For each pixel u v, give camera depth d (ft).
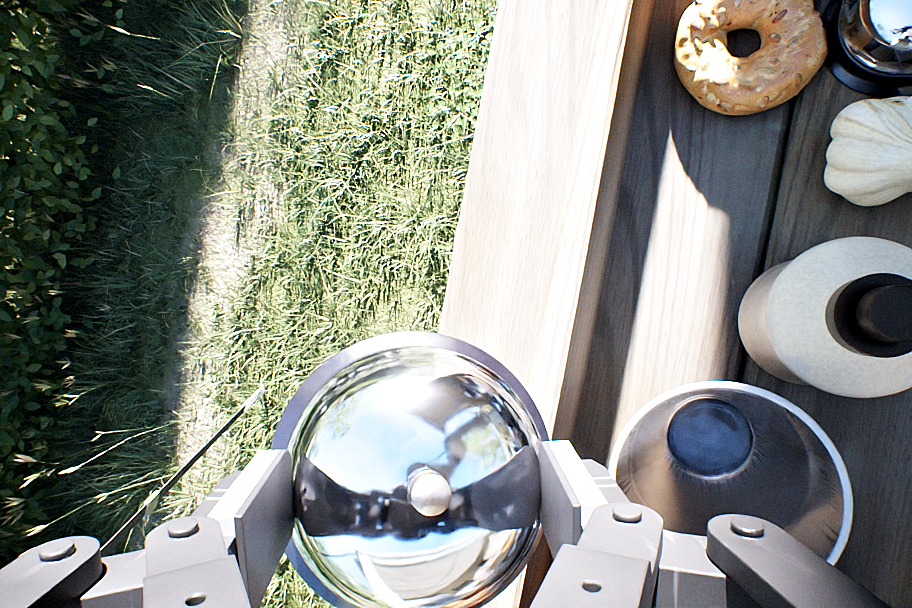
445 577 0.429
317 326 6.716
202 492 7.267
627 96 1.174
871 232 1.129
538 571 1.205
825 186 1.162
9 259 7.345
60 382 7.697
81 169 7.600
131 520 3.383
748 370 1.202
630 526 0.326
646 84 1.302
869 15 1.042
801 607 0.252
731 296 1.218
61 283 8.150
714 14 1.174
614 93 1.045
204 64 7.588
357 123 6.748
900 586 1.086
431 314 6.249
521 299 1.252
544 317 1.069
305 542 0.479
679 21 1.281
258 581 0.384
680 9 1.281
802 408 1.159
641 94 1.305
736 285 1.215
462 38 6.220
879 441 1.109
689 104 1.266
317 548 0.442
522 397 0.592
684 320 1.250
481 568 0.437
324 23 6.962
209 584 0.254
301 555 0.493
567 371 1.089
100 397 7.973
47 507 8.011
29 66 6.987
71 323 8.562
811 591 0.263
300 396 0.570
